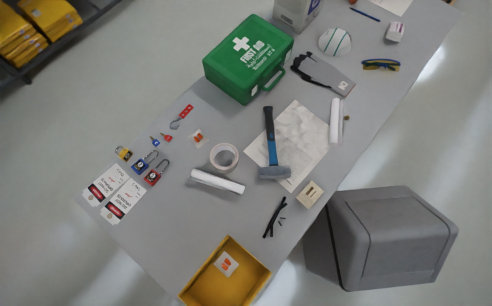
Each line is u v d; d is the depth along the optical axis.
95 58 2.069
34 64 1.921
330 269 1.124
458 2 2.316
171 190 0.882
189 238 0.832
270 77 1.009
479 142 1.877
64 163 1.785
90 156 1.804
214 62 0.921
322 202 0.875
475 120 1.935
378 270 0.915
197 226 0.845
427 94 2.002
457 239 1.656
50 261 1.584
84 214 1.677
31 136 1.847
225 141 0.942
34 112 1.908
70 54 2.079
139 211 0.858
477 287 1.568
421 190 1.757
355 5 1.163
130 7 2.246
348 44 1.050
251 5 2.272
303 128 0.962
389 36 1.077
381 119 0.979
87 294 1.529
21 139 1.838
